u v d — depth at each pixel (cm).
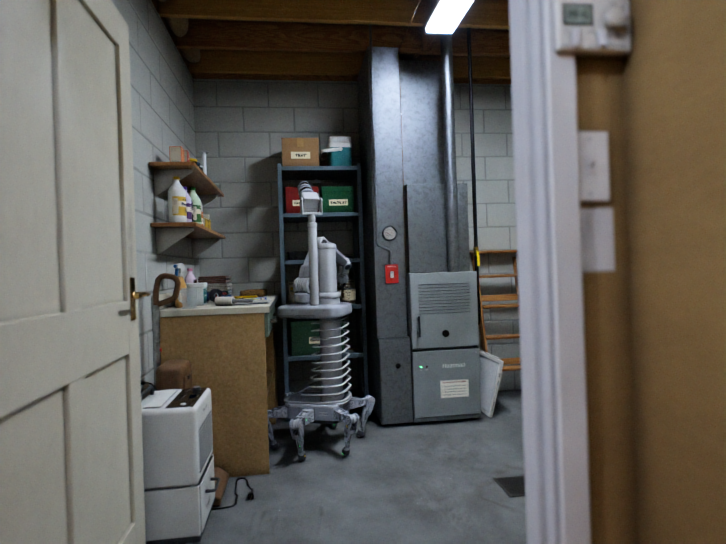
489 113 412.8
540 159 79.0
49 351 112.6
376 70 335.9
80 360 128.5
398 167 337.7
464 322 333.2
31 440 106.4
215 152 382.6
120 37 167.4
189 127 360.7
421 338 329.2
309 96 392.6
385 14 303.4
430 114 361.5
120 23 167.8
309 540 194.5
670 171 71.3
